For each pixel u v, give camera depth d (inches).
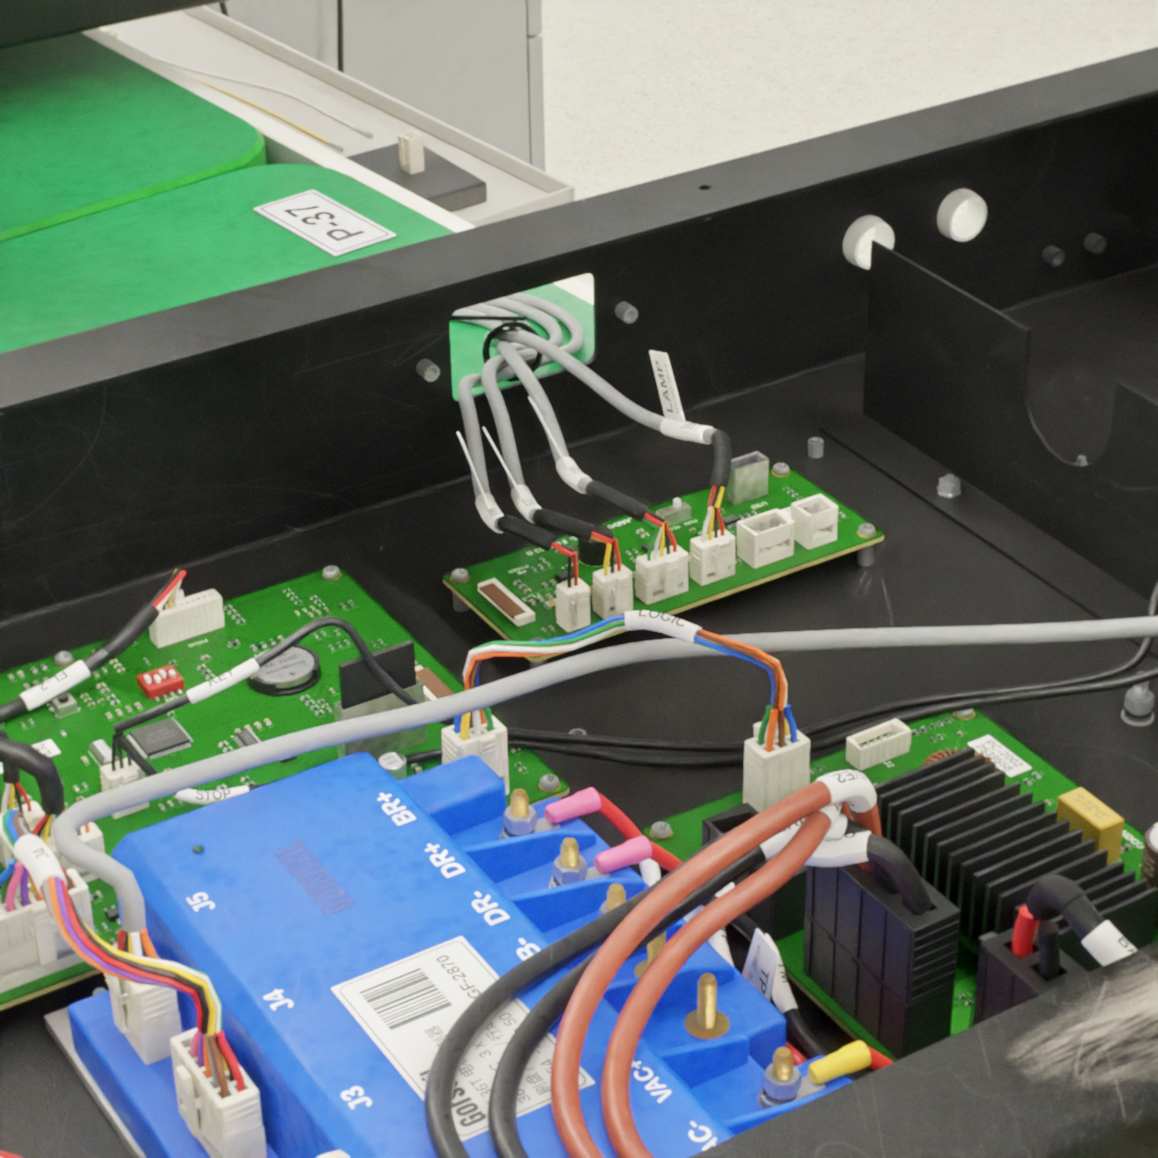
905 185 39.60
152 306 42.79
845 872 26.37
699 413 39.21
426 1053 24.18
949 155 39.80
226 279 47.45
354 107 71.16
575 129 135.34
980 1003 25.68
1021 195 40.98
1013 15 148.44
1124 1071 21.43
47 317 42.51
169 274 47.67
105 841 29.85
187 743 31.42
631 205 36.22
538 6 95.78
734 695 32.92
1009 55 143.18
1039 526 36.08
